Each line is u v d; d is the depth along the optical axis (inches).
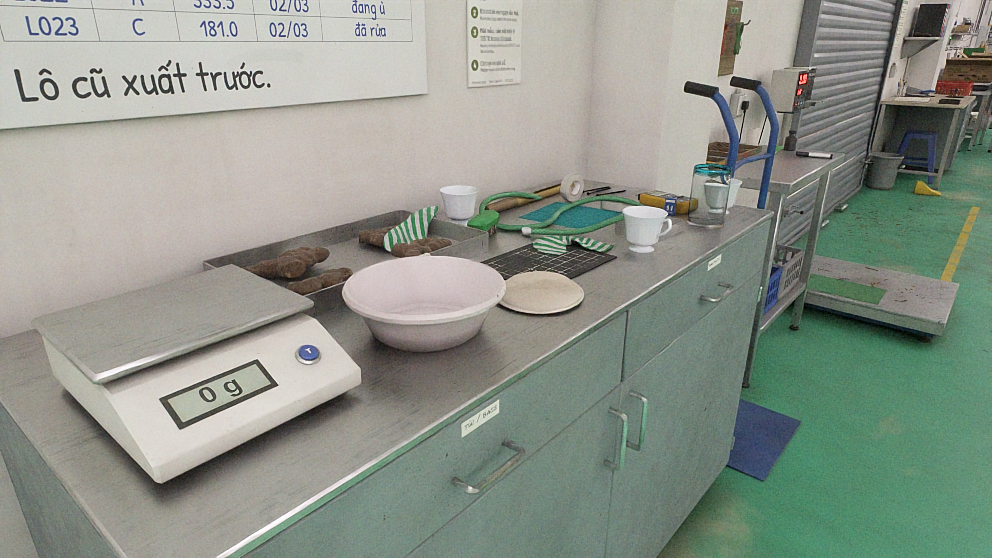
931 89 254.76
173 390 24.30
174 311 28.56
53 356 27.79
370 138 51.00
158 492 22.54
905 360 101.14
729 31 101.78
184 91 38.38
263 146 43.88
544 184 70.75
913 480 73.50
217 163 41.62
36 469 27.34
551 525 38.51
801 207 160.30
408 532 27.18
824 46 143.04
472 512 30.95
